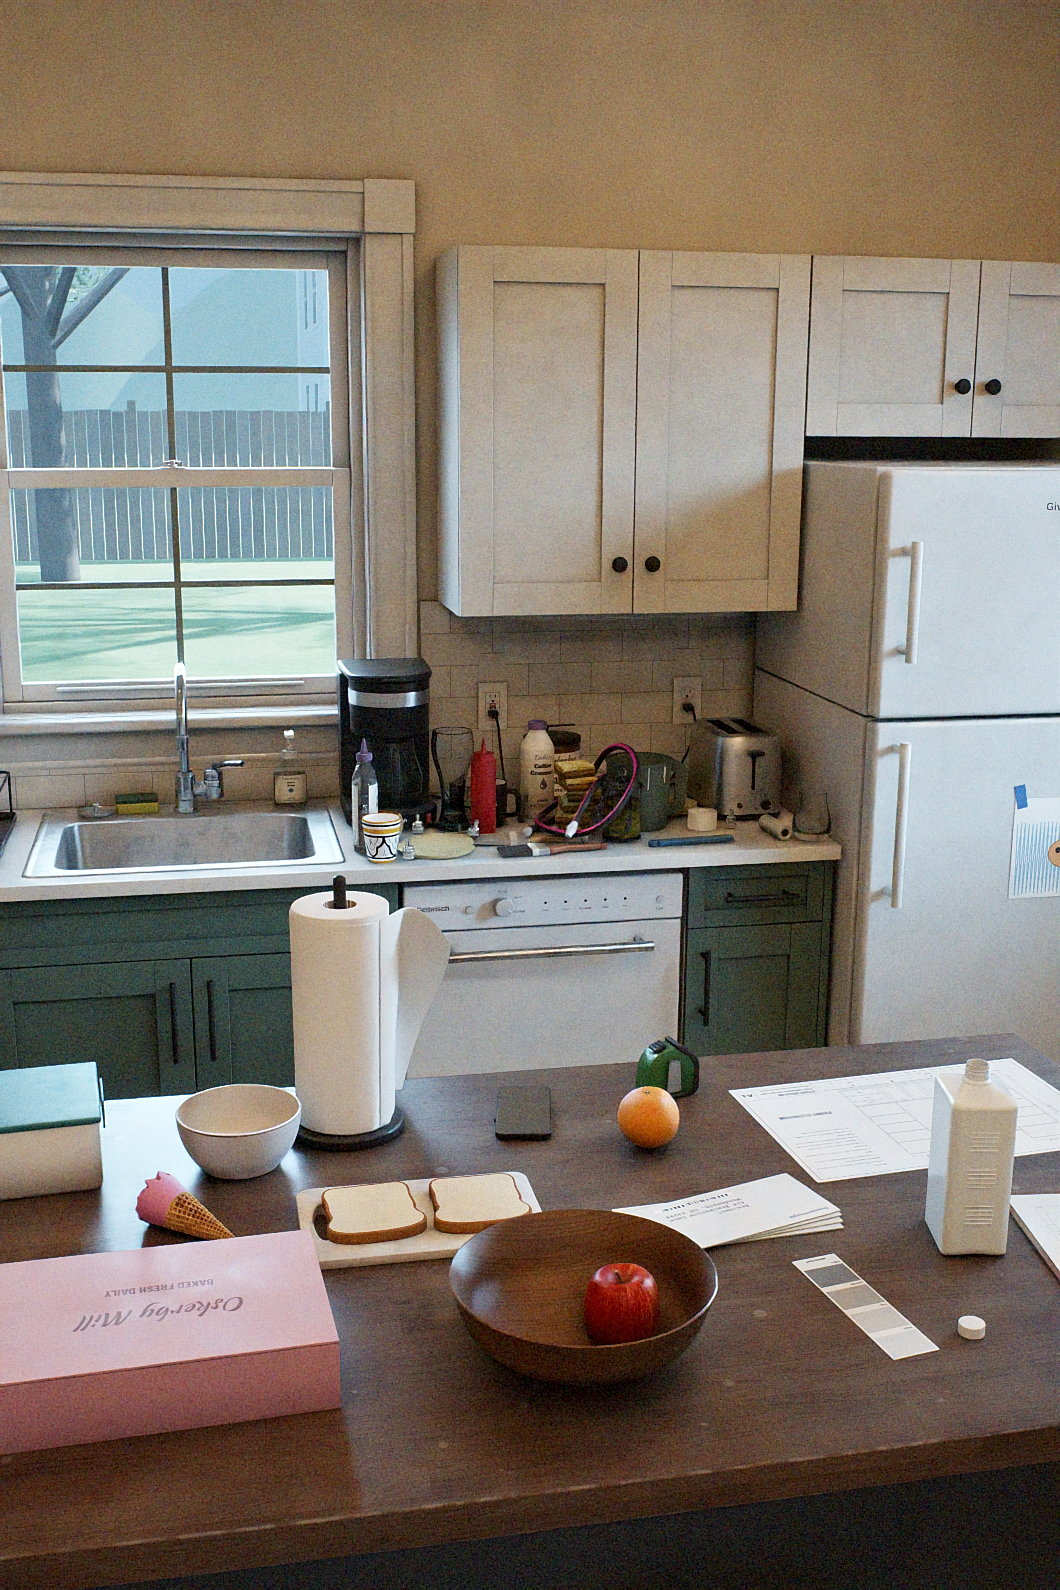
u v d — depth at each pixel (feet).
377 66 11.481
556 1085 7.238
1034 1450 4.811
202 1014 10.752
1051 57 12.435
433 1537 4.460
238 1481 4.530
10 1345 4.773
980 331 11.699
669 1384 5.005
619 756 11.876
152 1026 10.729
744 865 11.292
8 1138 6.075
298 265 12.050
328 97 11.464
